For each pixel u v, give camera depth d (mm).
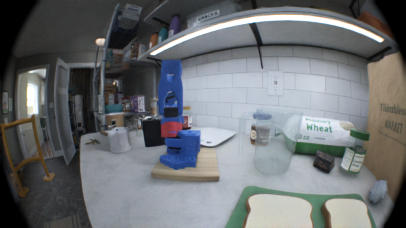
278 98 448
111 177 194
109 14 859
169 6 475
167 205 154
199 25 350
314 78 337
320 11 121
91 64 1785
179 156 266
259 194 151
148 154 332
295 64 375
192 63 672
